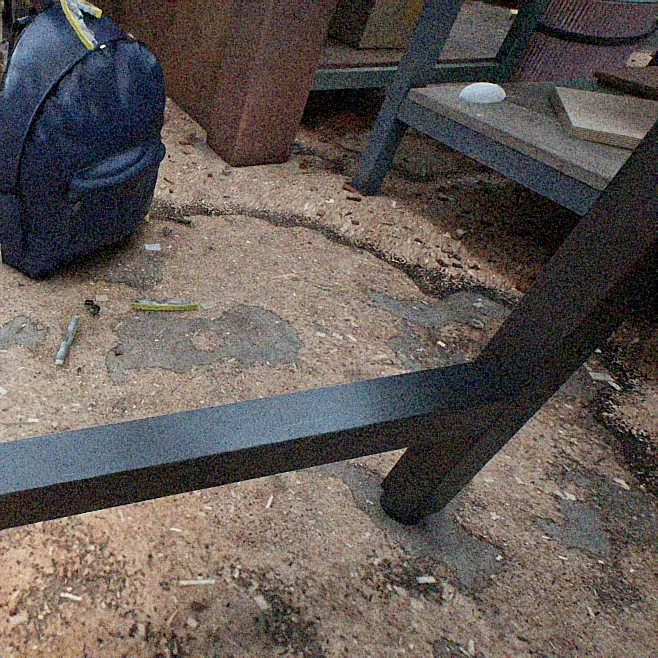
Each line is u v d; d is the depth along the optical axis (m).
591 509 0.622
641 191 0.344
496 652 0.504
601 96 0.963
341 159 1.357
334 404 0.433
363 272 0.981
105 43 0.747
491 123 0.895
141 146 0.850
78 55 0.737
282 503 0.617
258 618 0.521
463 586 0.550
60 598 0.530
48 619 0.515
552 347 0.410
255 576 0.552
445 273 0.979
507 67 1.417
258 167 1.286
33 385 0.745
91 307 0.852
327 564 0.564
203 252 1.017
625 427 0.714
